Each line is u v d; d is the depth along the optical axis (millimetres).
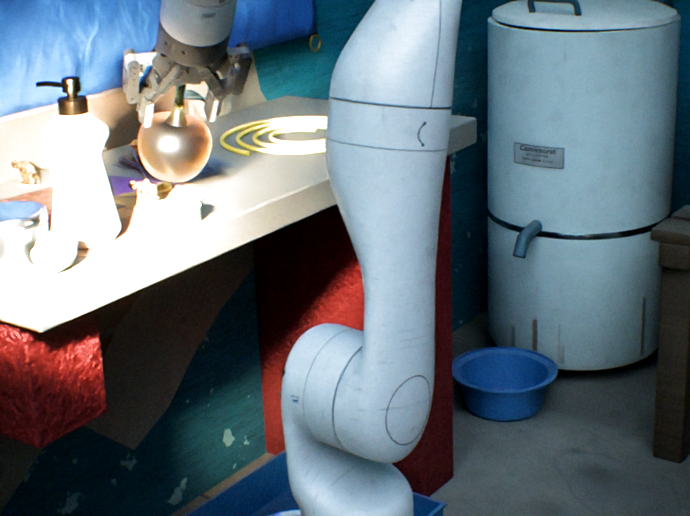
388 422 919
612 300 2279
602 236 2233
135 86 1319
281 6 1928
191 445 1969
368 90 879
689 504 1923
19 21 1492
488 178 2381
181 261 1343
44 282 1217
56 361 1271
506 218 2315
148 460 1891
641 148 2204
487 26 2522
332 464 987
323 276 1941
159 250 1312
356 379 913
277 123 1811
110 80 1642
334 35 2104
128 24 1640
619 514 1904
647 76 2166
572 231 2237
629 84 2155
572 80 2150
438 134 898
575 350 2310
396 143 882
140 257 1290
